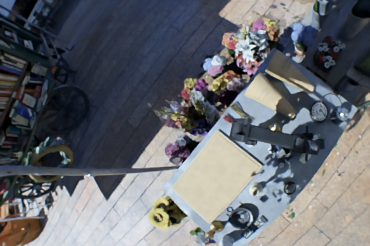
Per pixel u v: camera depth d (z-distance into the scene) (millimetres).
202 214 1096
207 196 1108
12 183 2051
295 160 953
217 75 1920
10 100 1768
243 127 725
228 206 1061
